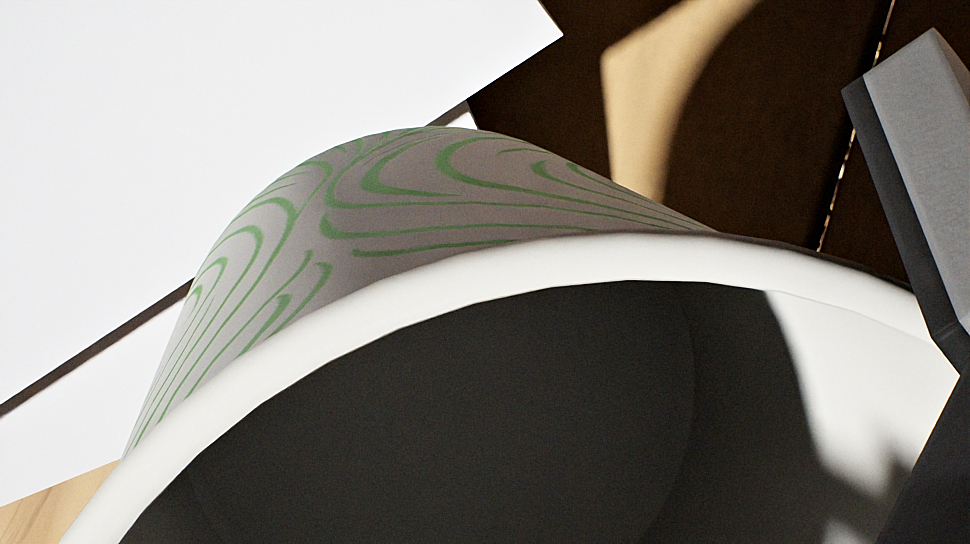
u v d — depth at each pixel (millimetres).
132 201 297
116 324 303
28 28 289
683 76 322
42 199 297
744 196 320
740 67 321
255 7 288
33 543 336
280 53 290
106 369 316
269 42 290
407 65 291
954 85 145
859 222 318
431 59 290
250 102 292
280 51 290
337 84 292
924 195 137
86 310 302
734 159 321
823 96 319
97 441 320
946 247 131
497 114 326
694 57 322
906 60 152
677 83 322
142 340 314
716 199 321
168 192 297
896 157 143
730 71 321
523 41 290
